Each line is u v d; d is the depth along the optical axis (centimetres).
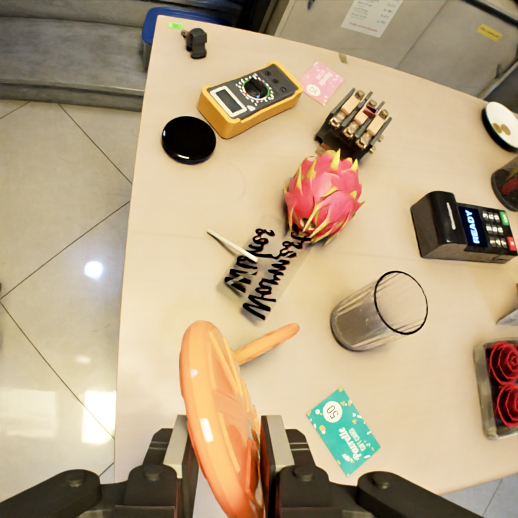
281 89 56.6
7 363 115.0
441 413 48.4
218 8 152.1
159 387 41.0
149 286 44.6
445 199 54.3
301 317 48.1
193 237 48.2
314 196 46.3
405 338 51.0
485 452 48.0
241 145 55.0
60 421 113.6
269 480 10.5
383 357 49.1
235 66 60.4
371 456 44.0
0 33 141.2
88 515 8.5
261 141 56.2
